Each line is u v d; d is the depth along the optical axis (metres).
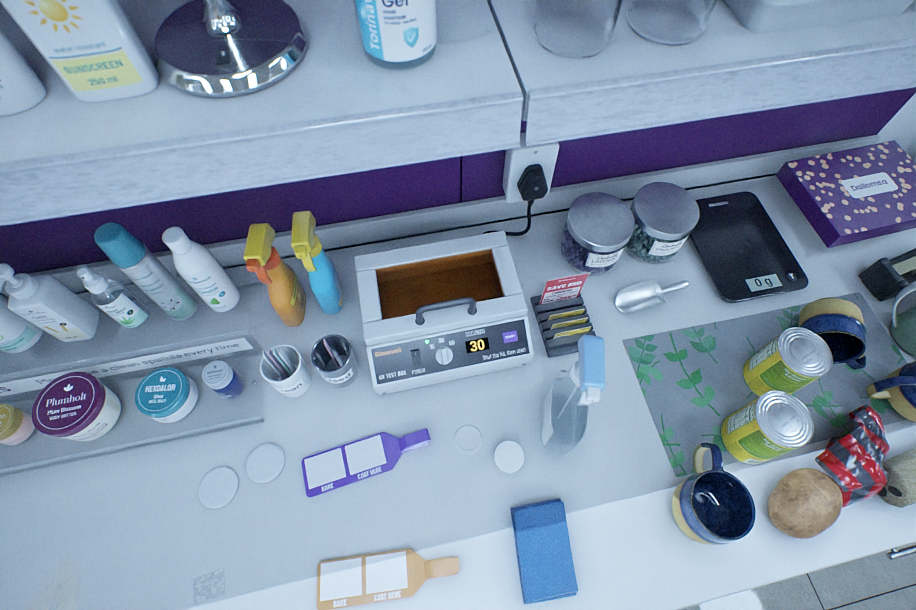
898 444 0.743
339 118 0.376
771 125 0.889
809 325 0.770
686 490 0.638
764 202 0.964
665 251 0.852
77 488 0.690
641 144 0.855
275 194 0.766
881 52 0.439
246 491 0.692
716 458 0.646
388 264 0.765
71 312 0.688
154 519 0.673
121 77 0.368
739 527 0.632
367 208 0.838
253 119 0.376
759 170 0.978
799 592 1.440
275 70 0.387
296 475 0.704
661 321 0.834
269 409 0.748
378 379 0.721
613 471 0.716
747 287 0.849
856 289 0.873
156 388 0.706
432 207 0.871
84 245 0.768
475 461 0.718
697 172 0.939
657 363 0.797
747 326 0.832
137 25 0.427
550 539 0.649
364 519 0.678
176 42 0.387
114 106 0.379
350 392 0.764
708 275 0.880
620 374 0.787
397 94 0.392
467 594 0.638
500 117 0.403
